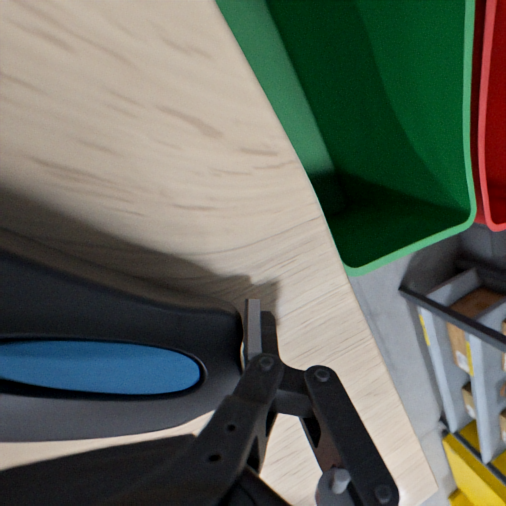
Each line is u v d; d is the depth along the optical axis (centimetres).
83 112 9.7
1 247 7.9
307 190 11.6
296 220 12.0
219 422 6.4
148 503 5.1
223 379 10.2
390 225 57.5
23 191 9.8
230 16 67.8
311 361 16.4
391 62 47.0
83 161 9.8
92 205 10.0
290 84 71.5
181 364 9.2
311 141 74.5
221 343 9.6
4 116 9.6
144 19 9.7
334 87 61.4
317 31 59.2
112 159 9.9
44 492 5.7
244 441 6.5
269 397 8.2
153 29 9.8
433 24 40.2
